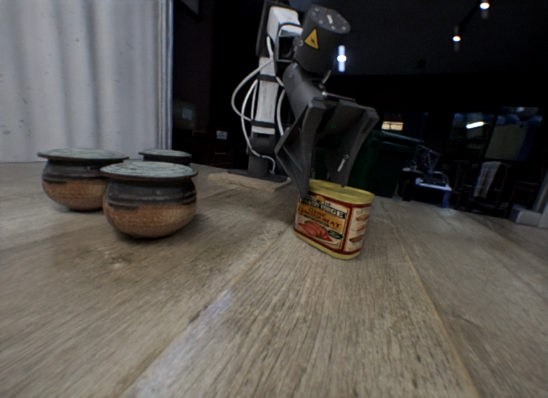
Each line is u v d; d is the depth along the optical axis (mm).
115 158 313
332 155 332
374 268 253
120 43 756
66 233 251
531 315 202
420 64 4096
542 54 3381
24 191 370
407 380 130
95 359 121
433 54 3784
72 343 128
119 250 229
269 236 306
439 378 133
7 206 304
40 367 114
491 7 2520
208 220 338
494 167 2646
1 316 140
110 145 794
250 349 138
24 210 297
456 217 542
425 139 4960
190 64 1743
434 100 4778
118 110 789
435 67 4296
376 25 3132
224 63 1927
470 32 3038
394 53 3915
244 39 1820
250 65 1838
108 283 180
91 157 290
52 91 620
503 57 3609
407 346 153
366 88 5240
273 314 168
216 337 143
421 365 140
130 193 222
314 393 117
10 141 563
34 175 475
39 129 615
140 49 825
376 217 461
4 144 554
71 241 235
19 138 577
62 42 620
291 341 146
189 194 260
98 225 279
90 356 122
